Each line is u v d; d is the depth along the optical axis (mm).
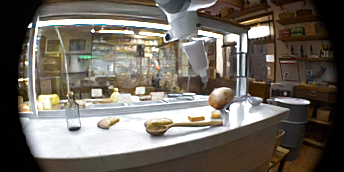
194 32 406
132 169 320
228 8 3658
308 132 1691
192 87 4925
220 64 4532
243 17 3395
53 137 272
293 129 1378
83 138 297
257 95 2830
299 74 2280
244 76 740
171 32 424
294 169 1217
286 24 2380
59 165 201
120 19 598
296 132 1364
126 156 262
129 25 730
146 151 280
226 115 517
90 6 413
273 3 2424
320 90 1468
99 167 238
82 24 629
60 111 431
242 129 407
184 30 391
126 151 266
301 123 1333
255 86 2869
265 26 3087
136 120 454
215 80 4002
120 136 331
